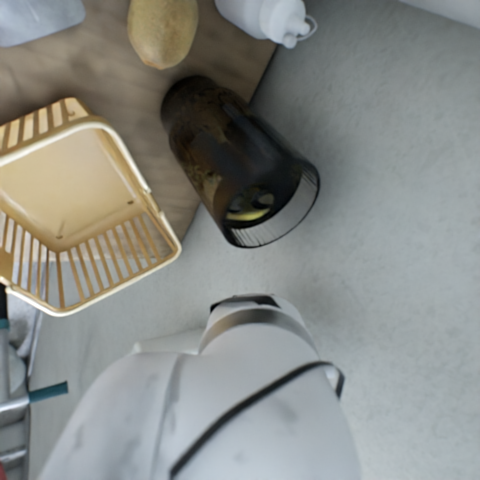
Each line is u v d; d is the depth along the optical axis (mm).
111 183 322
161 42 217
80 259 338
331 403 129
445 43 197
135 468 108
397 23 220
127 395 123
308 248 278
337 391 174
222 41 277
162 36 214
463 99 189
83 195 317
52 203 308
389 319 222
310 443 109
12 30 206
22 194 288
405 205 214
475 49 185
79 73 245
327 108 264
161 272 505
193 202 400
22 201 293
